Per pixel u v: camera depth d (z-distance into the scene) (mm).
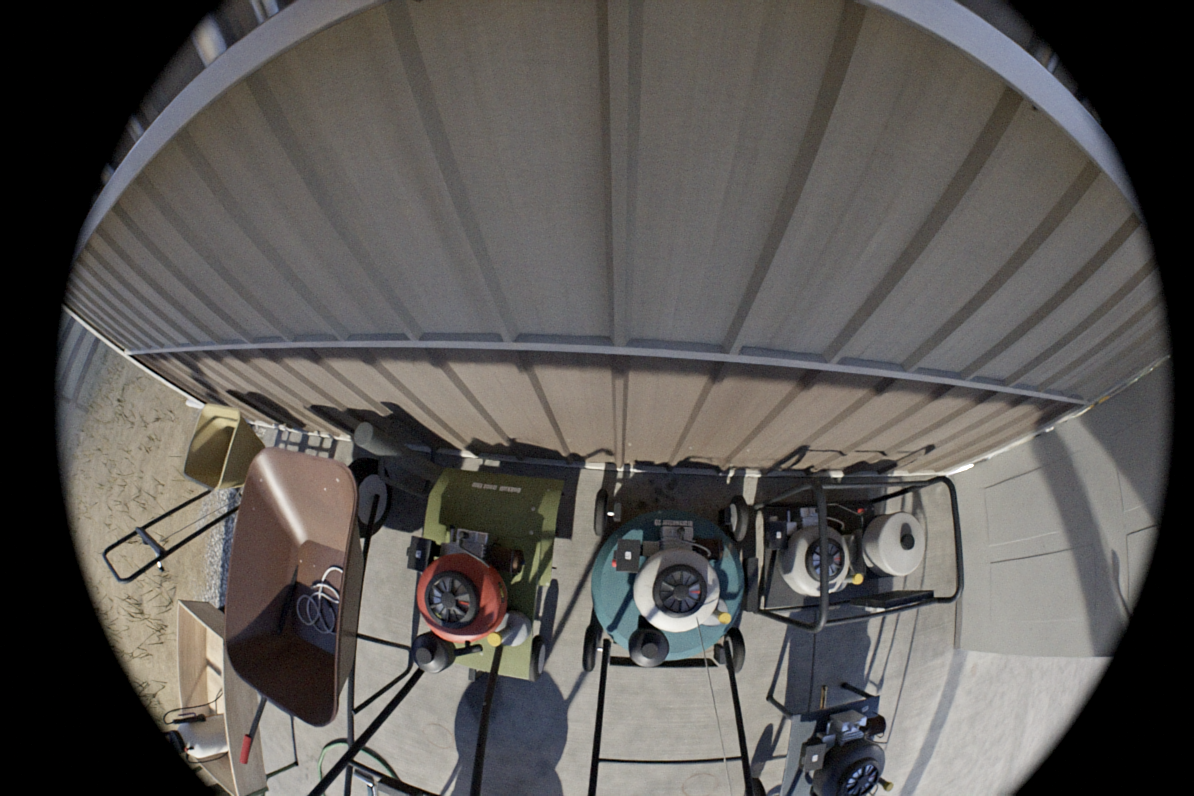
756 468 1399
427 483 1302
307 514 992
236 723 567
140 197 215
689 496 1429
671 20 193
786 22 175
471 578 854
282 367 801
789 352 625
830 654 1117
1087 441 589
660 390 818
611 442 1194
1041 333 418
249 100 179
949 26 63
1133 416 380
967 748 737
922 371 608
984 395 666
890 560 929
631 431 1082
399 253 456
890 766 814
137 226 260
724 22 188
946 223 294
